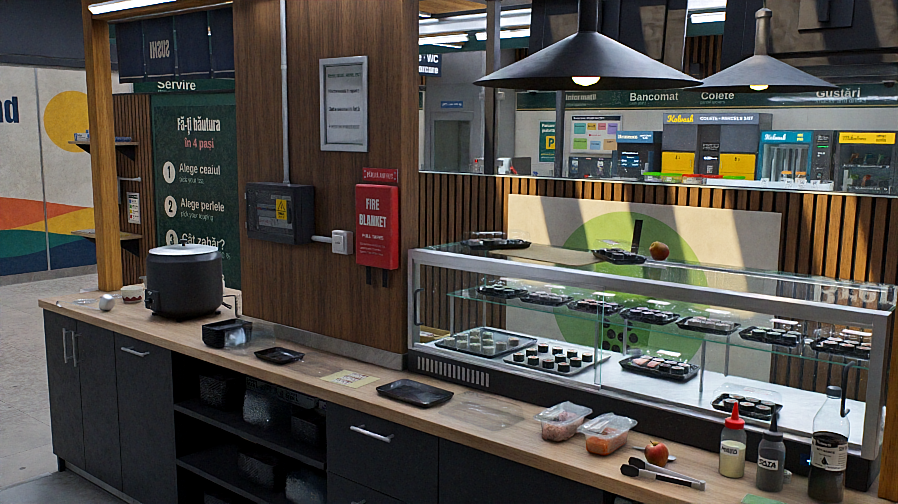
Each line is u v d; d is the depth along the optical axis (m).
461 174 4.718
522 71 1.278
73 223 9.452
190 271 3.490
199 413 3.187
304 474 3.193
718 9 6.264
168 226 6.807
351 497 2.649
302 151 3.047
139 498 3.573
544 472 2.135
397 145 2.732
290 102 3.059
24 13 8.796
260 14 3.113
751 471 2.027
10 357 6.157
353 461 2.622
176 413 3.313
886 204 3.313
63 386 3.935
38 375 5.719
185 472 3.377
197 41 3.565
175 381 3.294
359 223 2.836
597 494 2.037
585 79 1.382
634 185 4.043
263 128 3.180
